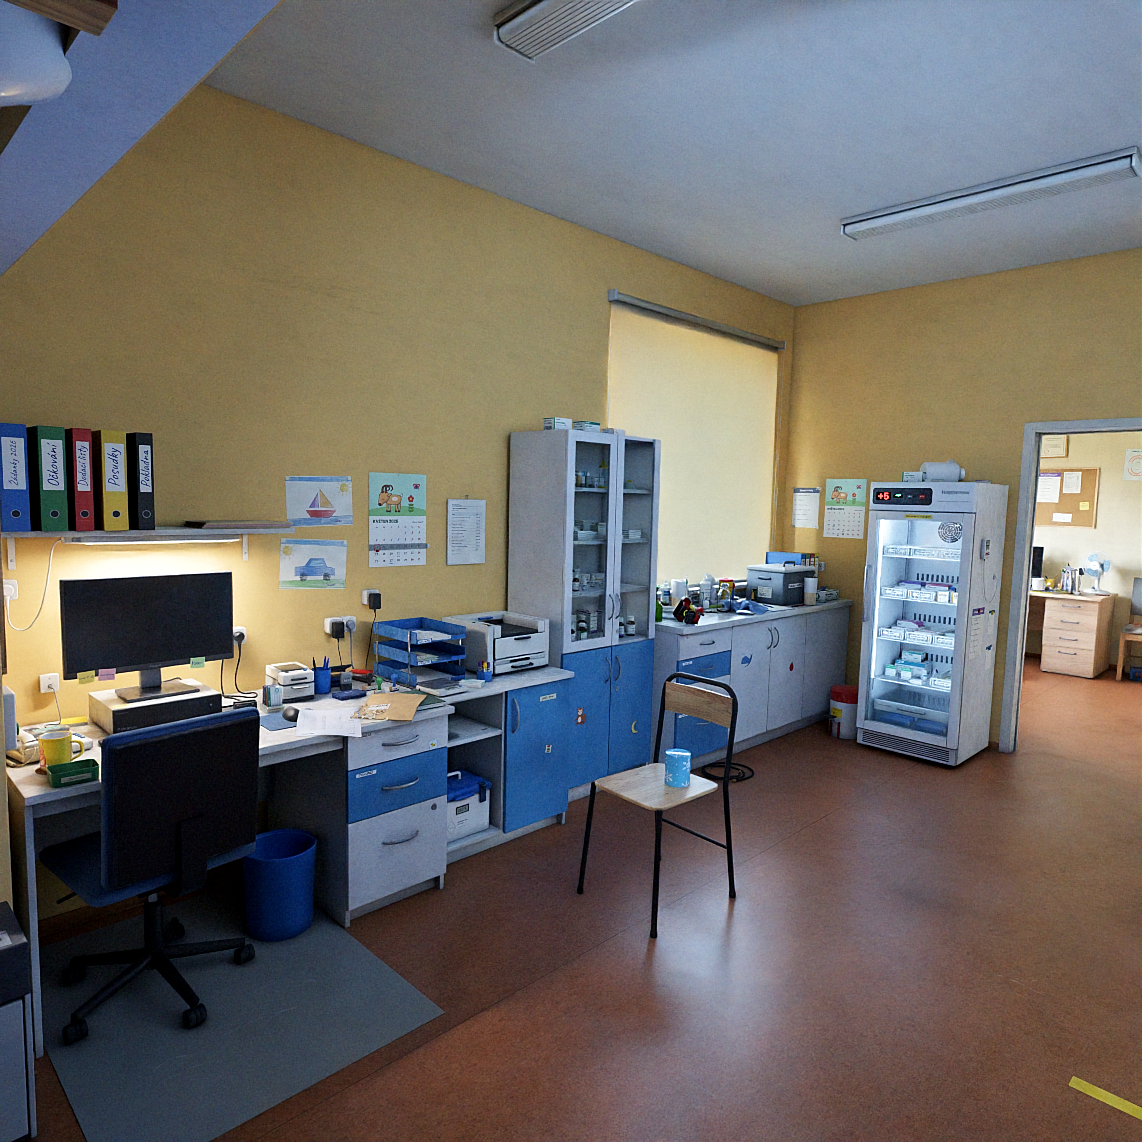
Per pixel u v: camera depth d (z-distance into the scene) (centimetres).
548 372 411.0
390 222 338.4
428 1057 213.3
